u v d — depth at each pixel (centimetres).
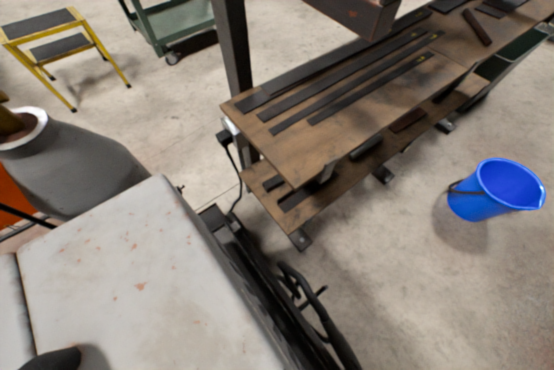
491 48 81.7
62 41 165.9
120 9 232.1
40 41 204.5
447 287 110.0
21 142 31.9
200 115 163.0
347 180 101.6
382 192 134.2
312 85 71.6
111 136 153.9
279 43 205.3
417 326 102.4
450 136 154.5
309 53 198.2
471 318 104.0
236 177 138.8
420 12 92.4
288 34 212.2
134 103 168.8
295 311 56.8
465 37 85.0
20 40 128.5
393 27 86.1
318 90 70.5
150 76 183.4
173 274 22.2
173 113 164.0
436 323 103.0
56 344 19.6
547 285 110.9
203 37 209.6
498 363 96.7
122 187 43.4
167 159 145.0
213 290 21.5
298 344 49.9
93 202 40.4
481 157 146.3
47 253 23.1
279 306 53.4
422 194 133.6
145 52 198.5
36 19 136.8
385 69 76.3
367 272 113.1
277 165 57.9
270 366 18.8
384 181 133.8
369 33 28.1
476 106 168.0
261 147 60.6
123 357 19.1
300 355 49.0
